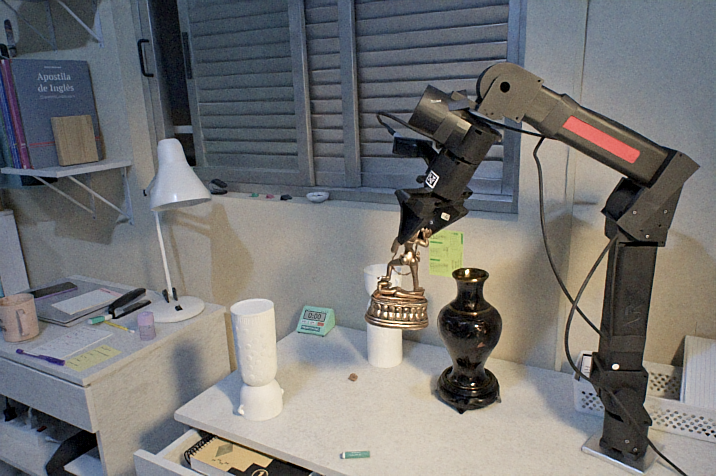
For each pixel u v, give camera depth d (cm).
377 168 130.0
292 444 88.1
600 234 97.3
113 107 152.5
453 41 113.4
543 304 105.8
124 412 121.5
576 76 92.1
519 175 107.8
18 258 192.6
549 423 90.9
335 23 122.2
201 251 149.9
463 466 81.5
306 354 117.7
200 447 92.7
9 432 153.3
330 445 87.4
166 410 132.2
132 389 122.7
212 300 152.8
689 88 85.3
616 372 76.8
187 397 137.9
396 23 118.0
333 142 131.8
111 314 141.8
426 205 72.8
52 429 151.2
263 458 89.5
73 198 172.8
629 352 76.3
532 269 105.1
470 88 113.9
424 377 106.6
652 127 89.1
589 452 82.8
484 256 109.3
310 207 127.6
